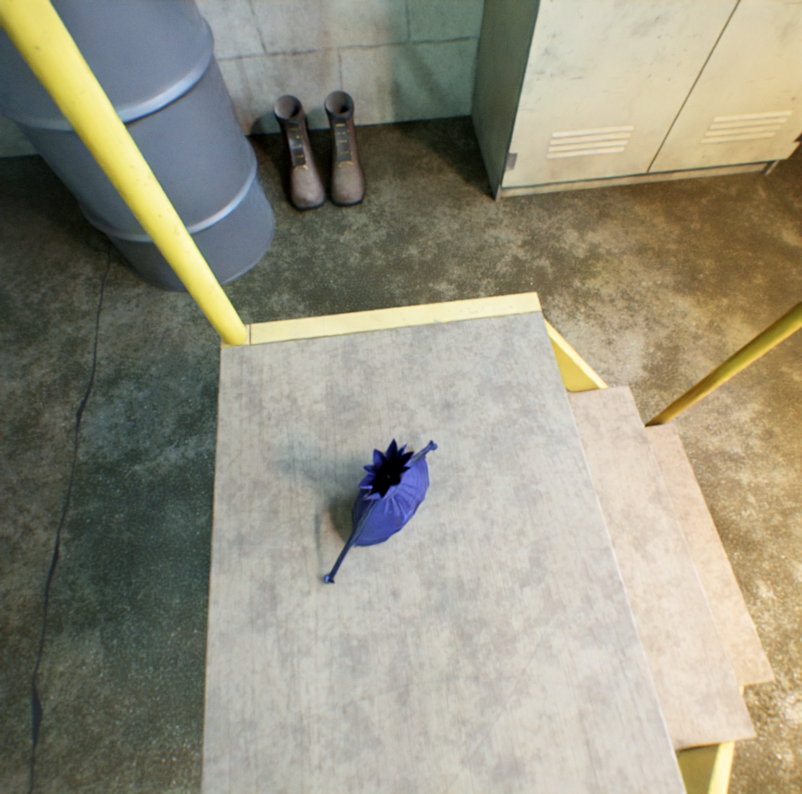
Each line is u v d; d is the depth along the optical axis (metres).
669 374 1.226
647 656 0.550
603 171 1.410
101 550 1.043
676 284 1.350
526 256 1.396
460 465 0.413
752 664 0.745
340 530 0.389
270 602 0.366
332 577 0.364
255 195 1.288
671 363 1.240
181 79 0.923
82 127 0.255
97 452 1.140
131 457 1.134
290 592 0.369
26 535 1.057
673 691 0.535
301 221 1.458
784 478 1.106
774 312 1.307
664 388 1.208
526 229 1.442
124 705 0.918
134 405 1.193
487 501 0.399
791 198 1.493
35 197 1.505
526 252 1.403
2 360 1.250
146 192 0.299
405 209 1.479
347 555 0.381
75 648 0.961
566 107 1.205
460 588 0.370
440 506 0.398
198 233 1.180
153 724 0.905
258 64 1.431
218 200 1.155
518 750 0.325
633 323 1.294
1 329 1.292
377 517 0.351
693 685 0.537
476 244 1.417
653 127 1.294
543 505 0.398
